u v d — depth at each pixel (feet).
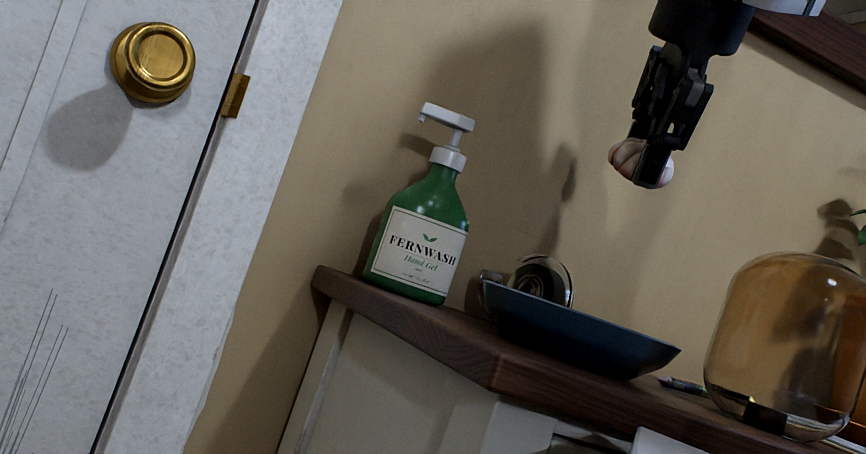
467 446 1.527
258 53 2.275
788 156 3.152
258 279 2.383
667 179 2.399
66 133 2.145
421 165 2.553
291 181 2.392
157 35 2.017
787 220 3.184
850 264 3.337
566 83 2.732
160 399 2.262
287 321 2.431
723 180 3.042
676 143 2.204
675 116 2.163
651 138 2.264
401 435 1.823
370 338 2.145
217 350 2.306
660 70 2.264
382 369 2.019
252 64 2.272
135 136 2.210
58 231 2.161
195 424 2.355
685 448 1.354
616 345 1.765
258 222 2.312
